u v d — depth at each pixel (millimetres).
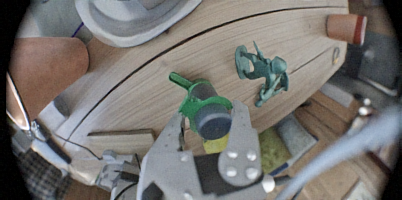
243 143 52
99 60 93
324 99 1334
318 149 553
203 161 51
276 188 536
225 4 100
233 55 138
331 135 882
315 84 233
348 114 829
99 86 108
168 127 79
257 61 105
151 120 159
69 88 88
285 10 113
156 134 177
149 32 83
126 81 119
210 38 120
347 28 81
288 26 127
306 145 579
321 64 197
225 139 145
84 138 140
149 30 82
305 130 657
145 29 81
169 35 107
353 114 743
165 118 164
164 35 105
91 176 231
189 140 204
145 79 126
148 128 166
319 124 1129
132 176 122
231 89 165
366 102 575
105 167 135
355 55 660
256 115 215
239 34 124
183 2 77
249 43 133
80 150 152
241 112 92
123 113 140
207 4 97
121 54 101
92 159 178
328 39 158
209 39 120
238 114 90
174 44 114
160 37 105
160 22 82
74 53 57
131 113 144
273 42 138
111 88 117
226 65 143
